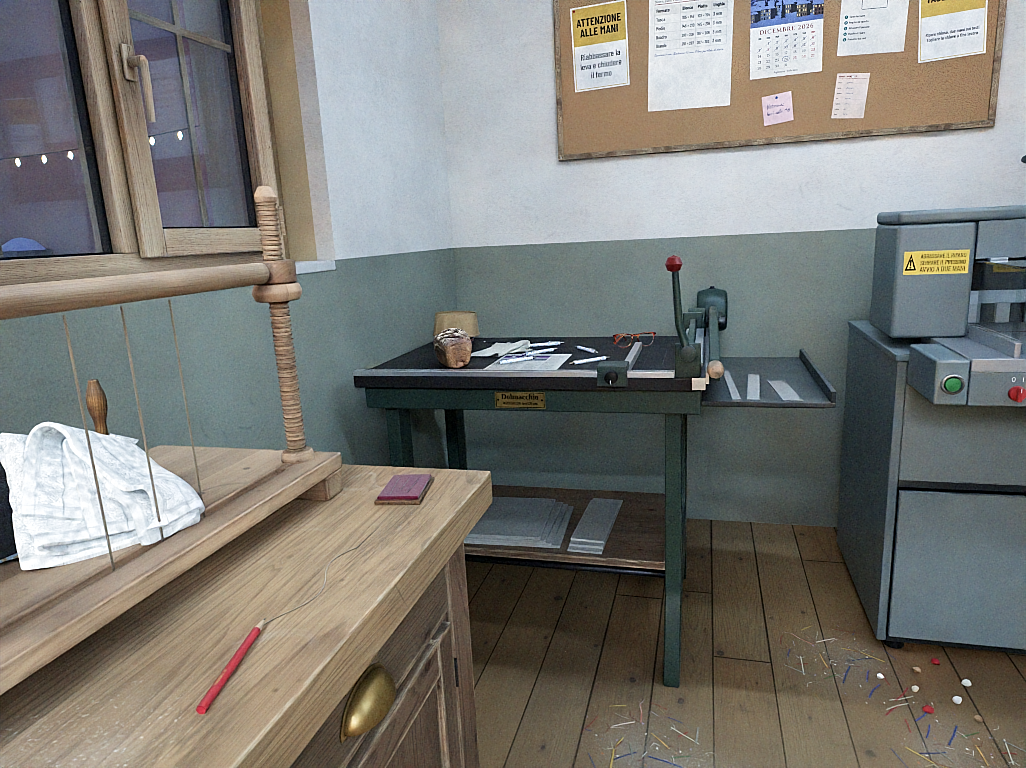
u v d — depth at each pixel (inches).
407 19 98.00
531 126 108.73
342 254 81.29
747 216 103.36
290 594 26.49
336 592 26.46
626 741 66.77
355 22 83.62
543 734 68.27
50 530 24.95
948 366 62.20
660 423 114.07
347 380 82.78
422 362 82.76
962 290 70.87
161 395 54.48
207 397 59.52
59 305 22.22
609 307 111.95
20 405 43.26
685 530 90.25
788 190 101.08
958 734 65.47
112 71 55.93
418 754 34.32
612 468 118.08
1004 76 91.15
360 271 85.57
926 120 94.18
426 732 35.29
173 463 36.41
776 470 110.78
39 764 18.30
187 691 21.00
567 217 110.46
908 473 73.70
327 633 23.72
